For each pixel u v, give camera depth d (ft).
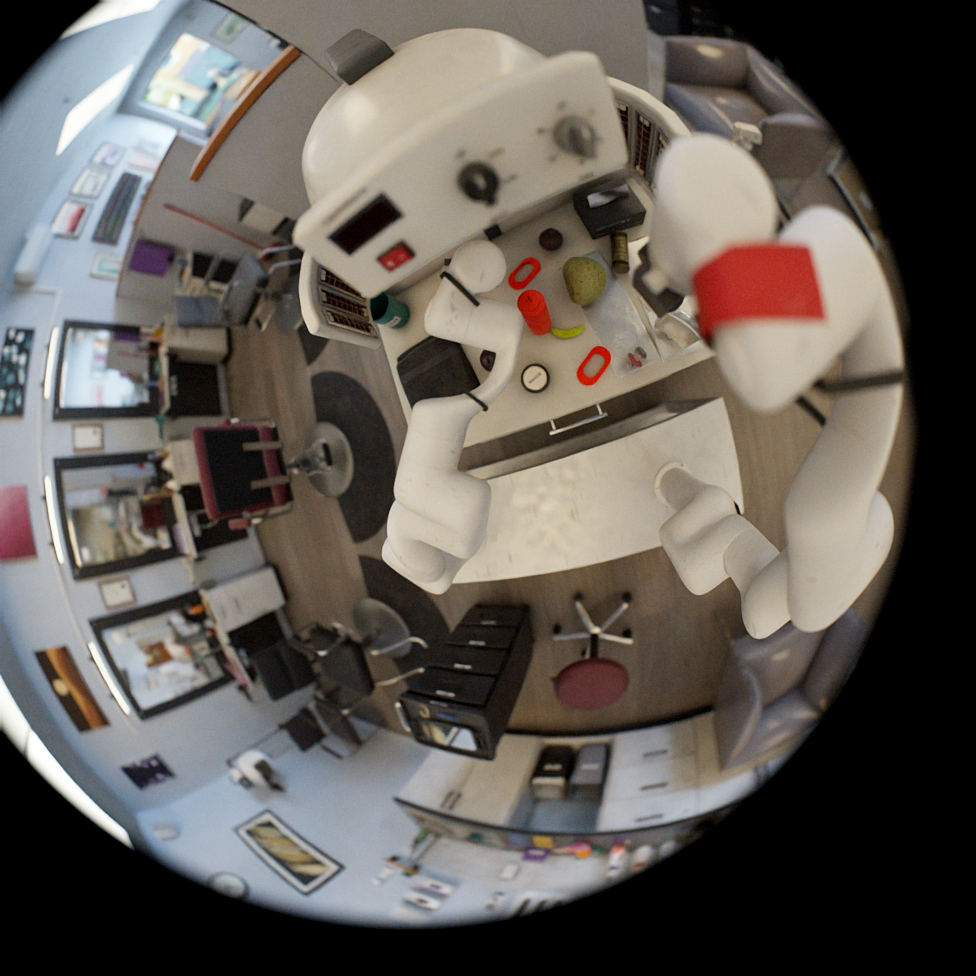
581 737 3.154
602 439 3.554
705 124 1.385
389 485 6.082
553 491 2.562
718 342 0.327
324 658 5.084
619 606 3.414
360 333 2.065
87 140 4.153
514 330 1.199
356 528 6.636
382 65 0.647
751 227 0.179
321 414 7.173
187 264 7.059
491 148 0.509
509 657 3.140
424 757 5.015
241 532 9.021
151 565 6.027
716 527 0.952
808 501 0.212
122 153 6.359
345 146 0.743
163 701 3.949
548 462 2.595
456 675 2.993
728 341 0.292
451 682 2.869
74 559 3.976
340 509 6.902
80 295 5.620
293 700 7.333
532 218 2.019
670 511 1.927
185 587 6.632
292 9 0.568
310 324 1.756
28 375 3.838
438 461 1.266
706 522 1.102
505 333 1.212
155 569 6.081
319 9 0.631
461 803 2.331
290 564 8.355
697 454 1.803
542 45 1.026
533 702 4.188
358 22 0.819
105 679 2.839
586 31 0.737
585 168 0.524
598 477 2.331
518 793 2.258
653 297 0.653
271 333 8.528
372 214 0.664
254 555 9.148
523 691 4.349
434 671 3.177
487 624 4.073
